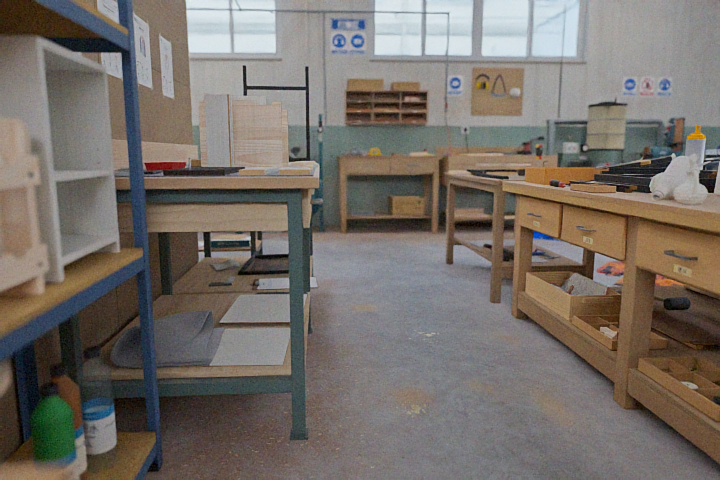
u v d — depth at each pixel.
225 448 1.532
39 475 0.393
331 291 3.288
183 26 3.125
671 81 6.253
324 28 5.807
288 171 1.497
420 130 6.145
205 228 1.504
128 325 2.001
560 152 6.303
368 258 4.331
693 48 6.210
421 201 5.796
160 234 2.396
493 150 6.205
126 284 2.160
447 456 1.490
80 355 1.527
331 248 4.795
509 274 2.997
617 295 2.230
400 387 1.932
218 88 5.914
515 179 2.939
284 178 1.406
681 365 1.658
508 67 6.098
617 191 1.967
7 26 1.153
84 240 1.199
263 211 1.508
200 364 1.607
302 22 5.862
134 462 1.293
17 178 0.839
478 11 6.062
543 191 2.245
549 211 2.288
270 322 1.981
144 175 1.453
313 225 6.236
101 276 1.077
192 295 2.427
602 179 2.233
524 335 2.485
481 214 5.961
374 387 1.932
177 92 2.975
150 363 1.409
